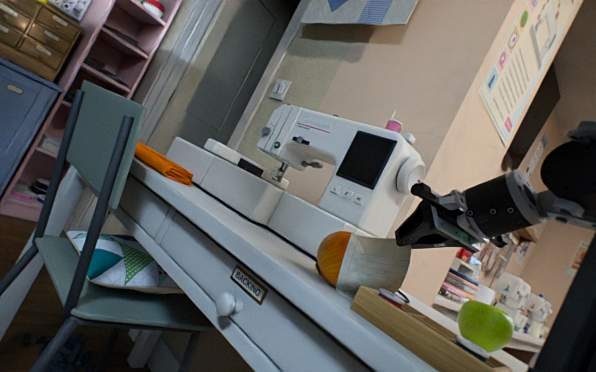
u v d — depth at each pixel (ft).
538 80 4.667
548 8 4.150
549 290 13.754
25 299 4.990
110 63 8.686
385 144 2.390
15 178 7.112
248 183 2.593
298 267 1.760
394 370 1.185
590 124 1.093
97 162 2.537
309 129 2.861
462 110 3.607
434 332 1.265
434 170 3.605
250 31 8.818
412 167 2.354
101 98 2.700
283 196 2.556
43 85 6.800
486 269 11.306
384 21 4.210
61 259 2.895
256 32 8.950
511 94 4.233
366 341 1.267
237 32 8.571
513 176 1.237
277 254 1.817
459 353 1.203
